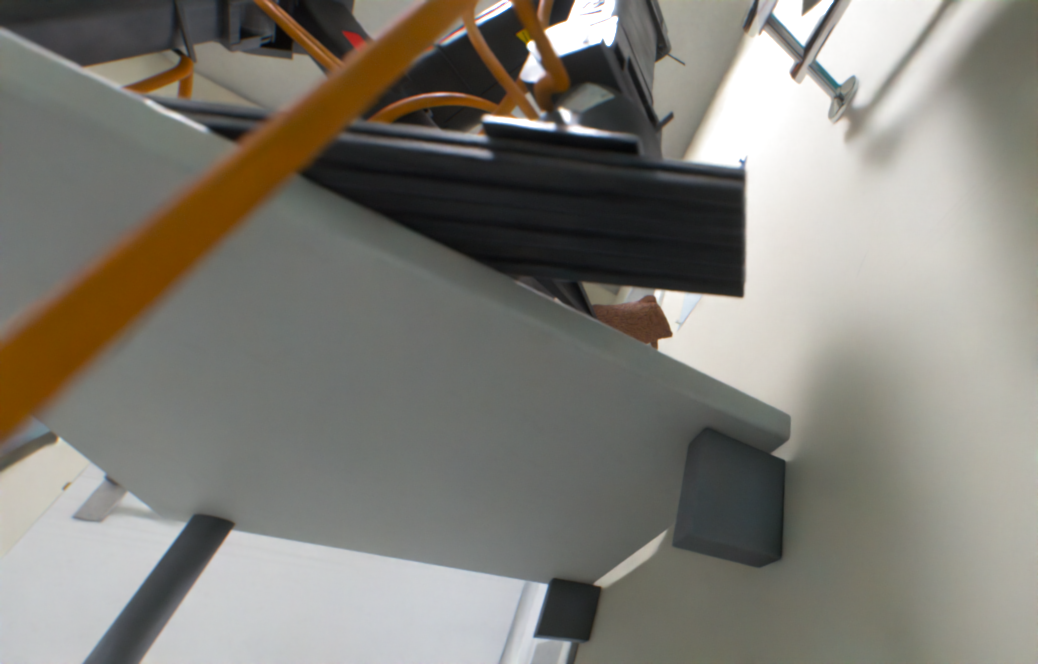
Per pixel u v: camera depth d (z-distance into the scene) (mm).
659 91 1656
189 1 375
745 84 1135
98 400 308
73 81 163
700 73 1607
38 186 182
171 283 75
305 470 391
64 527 1032
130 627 428
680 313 889
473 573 1501
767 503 327
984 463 207
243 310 236
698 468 303
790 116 682
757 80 1013
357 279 218
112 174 177
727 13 1470
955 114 318
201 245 79
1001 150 266
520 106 271
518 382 282
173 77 388
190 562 466
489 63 274
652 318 474
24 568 982
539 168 195
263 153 88
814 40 460
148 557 1092
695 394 292
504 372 274
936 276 279
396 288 222
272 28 443
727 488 310
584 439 338
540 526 493
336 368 274
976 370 229
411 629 1351
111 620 1028
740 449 331
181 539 468
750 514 314
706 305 736
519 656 1525
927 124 345
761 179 704
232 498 446
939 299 269
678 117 1726
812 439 337
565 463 370
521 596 1605
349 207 205
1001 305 229
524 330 244
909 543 229
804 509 316
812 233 464
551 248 229
